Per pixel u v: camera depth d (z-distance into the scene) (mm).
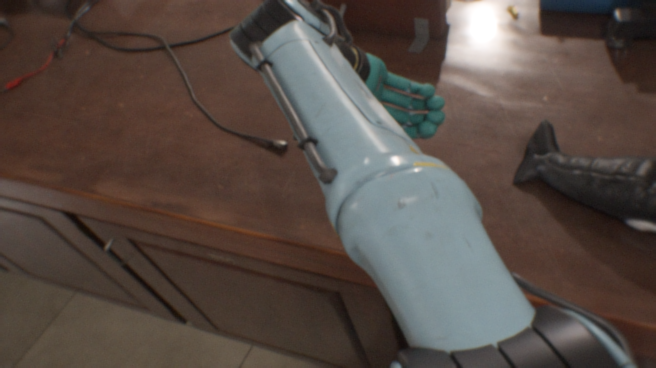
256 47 527
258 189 1006
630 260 830
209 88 1201
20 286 2000
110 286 1611
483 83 1106
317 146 415
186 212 993
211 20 1363
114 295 1691
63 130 1174
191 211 993
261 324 1419
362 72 640
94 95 1235
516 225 892
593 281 816
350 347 1331
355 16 1229
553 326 300
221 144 1090
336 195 372
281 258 1013
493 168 970
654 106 1013
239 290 1241
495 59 1146
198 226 993
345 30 623
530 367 281
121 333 1832
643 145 961
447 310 313
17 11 1504
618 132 985
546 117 1029
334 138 407
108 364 1769
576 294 807
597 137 984
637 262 826
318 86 455
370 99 464
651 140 965
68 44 1374
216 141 1097
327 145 407
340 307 1130
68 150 1133
